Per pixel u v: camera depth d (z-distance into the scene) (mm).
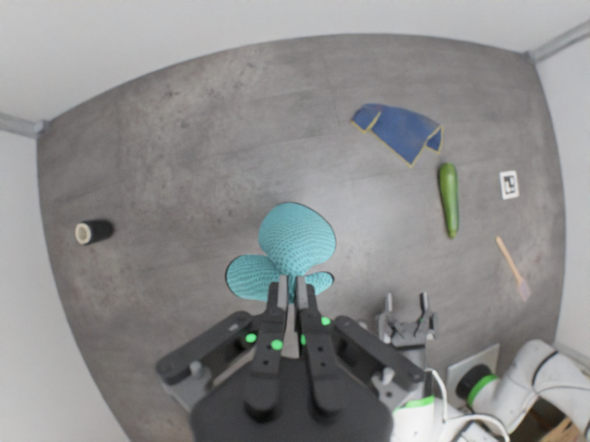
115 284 583
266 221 329
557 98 546
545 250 637
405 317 622
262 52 558
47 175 550
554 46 442
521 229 624
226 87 562
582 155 507
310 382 92
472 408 556
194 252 587
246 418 76
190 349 103
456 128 592
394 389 96
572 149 547
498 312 640
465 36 550
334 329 129
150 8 330
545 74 558
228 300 598
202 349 104
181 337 601
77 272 575
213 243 587
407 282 615
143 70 528
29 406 312
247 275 253
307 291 164
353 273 606
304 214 315
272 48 559
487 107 592
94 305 584
